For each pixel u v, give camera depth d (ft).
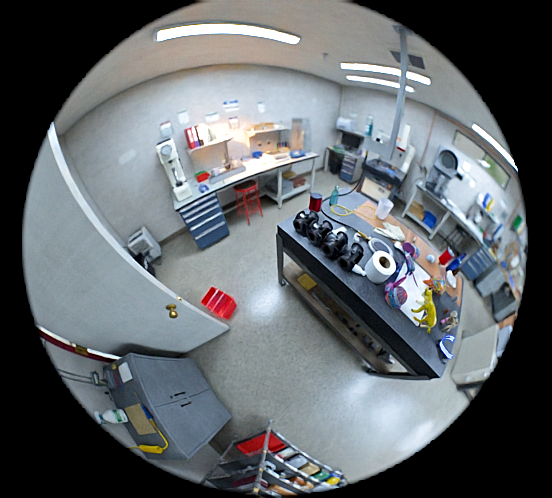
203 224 5.988
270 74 4.586
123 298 1.358
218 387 3.207
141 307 1.677
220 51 1.994
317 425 2.190
